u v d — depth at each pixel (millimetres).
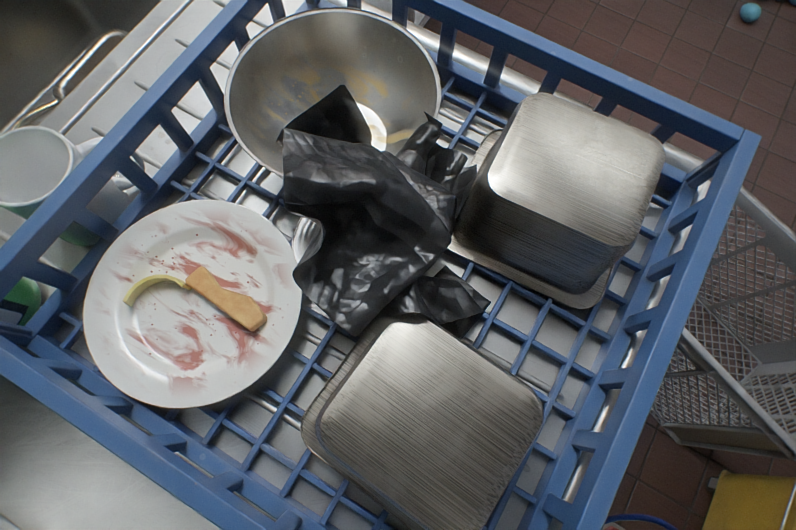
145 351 403
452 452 296
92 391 396
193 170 486
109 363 388
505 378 312
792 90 1637
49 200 365
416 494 289
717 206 369
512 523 388
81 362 405
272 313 407
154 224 427
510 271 438
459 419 302
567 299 430
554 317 442
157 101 395
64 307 424
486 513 287
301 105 483
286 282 412
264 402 412
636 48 1685
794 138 1574
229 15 423
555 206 350
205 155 476
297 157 303
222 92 470
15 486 393
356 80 484
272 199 464
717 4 1752
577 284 413
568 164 361
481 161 474
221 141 497
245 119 429
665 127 421
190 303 420
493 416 303
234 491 390
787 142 1569
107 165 383
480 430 301
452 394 307
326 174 289
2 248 352
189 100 513
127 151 395
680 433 1248
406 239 316
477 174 467
